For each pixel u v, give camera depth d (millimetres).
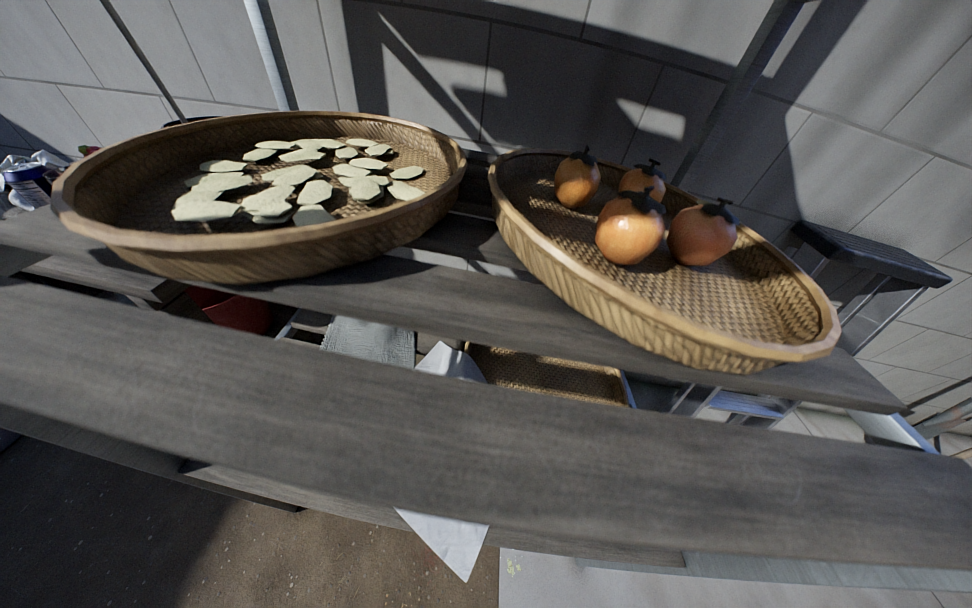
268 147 315
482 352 557
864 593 637
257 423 106
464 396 132
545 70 448
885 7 322
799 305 204
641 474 115
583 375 551
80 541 512
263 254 144
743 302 233
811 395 172
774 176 501
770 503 111
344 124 405
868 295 594
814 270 514
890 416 182
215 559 541
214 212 187
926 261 563
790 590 633
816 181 493
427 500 98
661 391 1075
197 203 193
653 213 195
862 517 110
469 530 340
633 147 511
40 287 134
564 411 133
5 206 441
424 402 126
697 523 103
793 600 618
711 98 435
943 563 99
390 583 570
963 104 369
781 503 112
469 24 418
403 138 418
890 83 373
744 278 271
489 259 243
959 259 545
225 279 148
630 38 401
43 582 459
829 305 179
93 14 442
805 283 210
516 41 426
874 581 173
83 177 162
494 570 613
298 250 151
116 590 477
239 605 500
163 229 183
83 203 151
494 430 121
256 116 329
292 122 366
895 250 525
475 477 106
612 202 218
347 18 427
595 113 482
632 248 204
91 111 575
